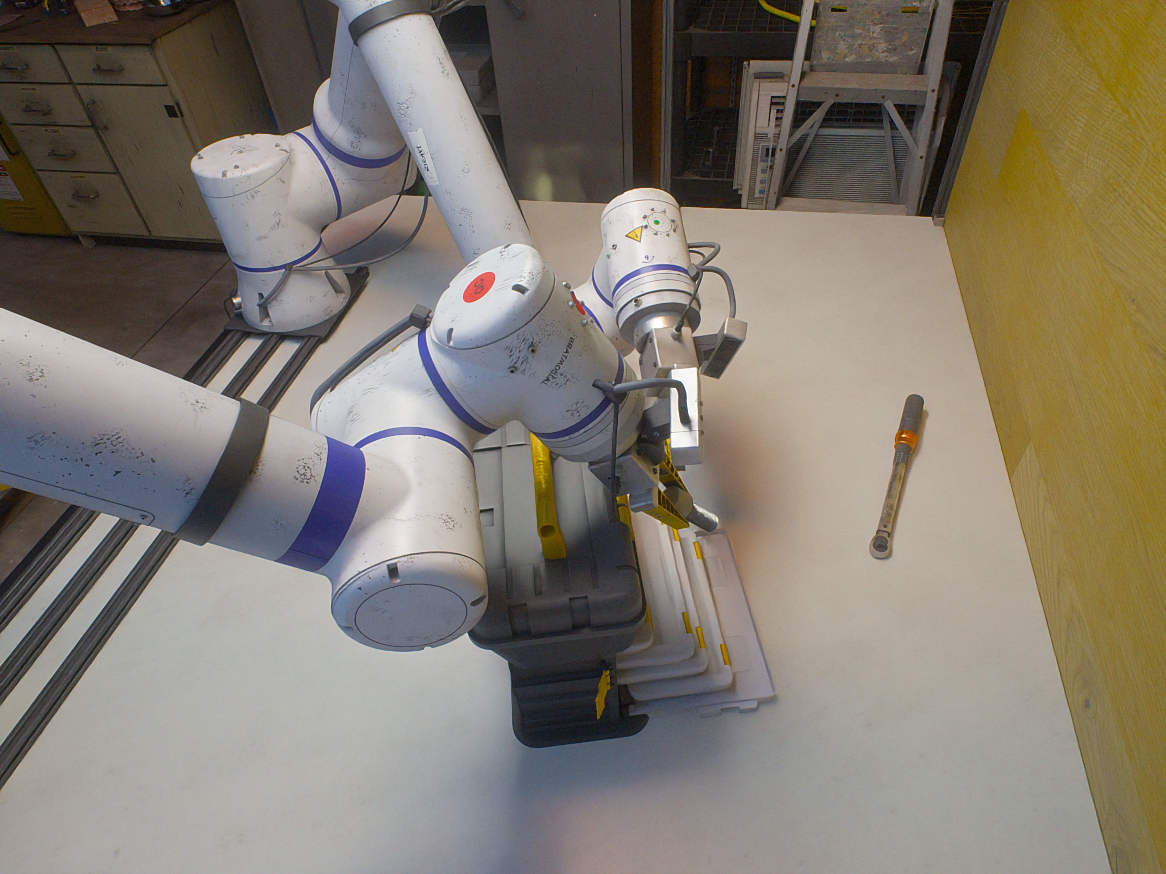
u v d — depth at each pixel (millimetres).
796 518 1011
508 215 865
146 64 2613
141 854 758
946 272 1399
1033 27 1120
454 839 750
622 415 608
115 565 1023
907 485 1040
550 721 802
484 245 864
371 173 1279
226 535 437
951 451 1080
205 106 2817
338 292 1396
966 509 1005
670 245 857
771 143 1967
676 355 812
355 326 1388
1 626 955
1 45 2679
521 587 661
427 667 887
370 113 1164
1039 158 1046
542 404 574
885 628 887
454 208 852
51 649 935
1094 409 818
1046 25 1069
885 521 978
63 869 752
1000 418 1095
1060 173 970
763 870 715
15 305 3053
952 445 1088
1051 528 894
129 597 966
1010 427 1053
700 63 2661
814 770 777
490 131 3052
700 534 994
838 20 1805
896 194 2054
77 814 790
